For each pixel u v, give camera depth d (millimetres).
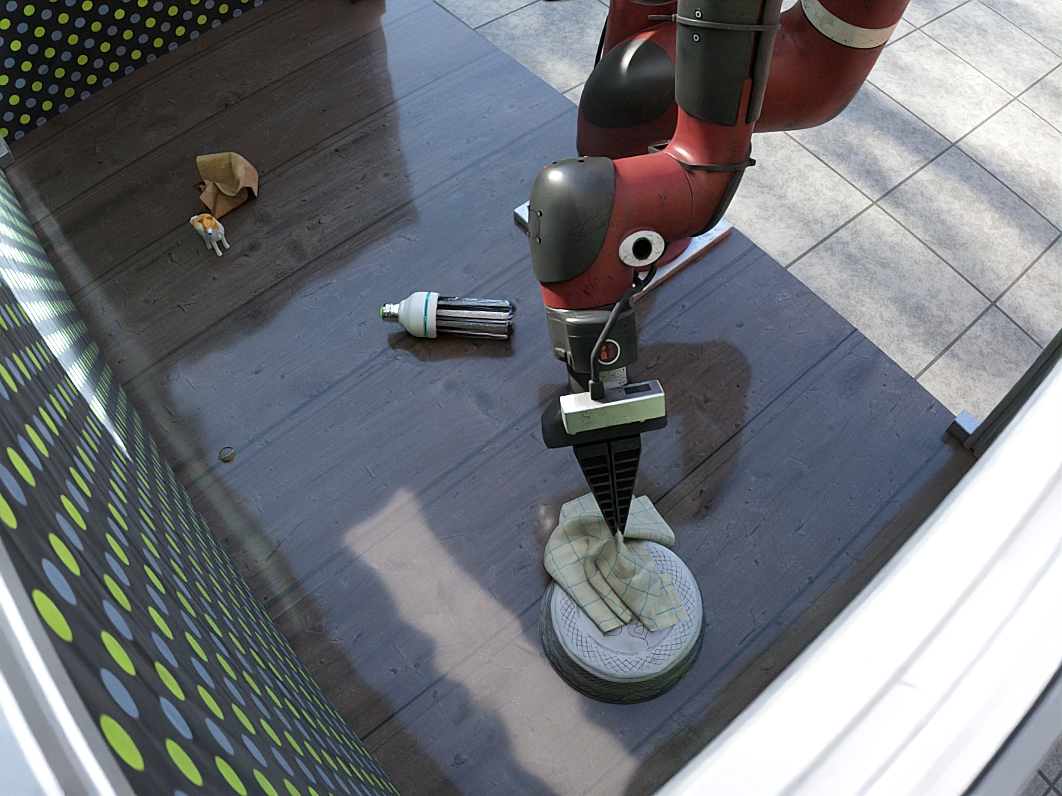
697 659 917
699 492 1019
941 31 2760
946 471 1029
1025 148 2452
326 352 1123
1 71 1253
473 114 1356
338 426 1067
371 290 1174
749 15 639
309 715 647
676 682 895
